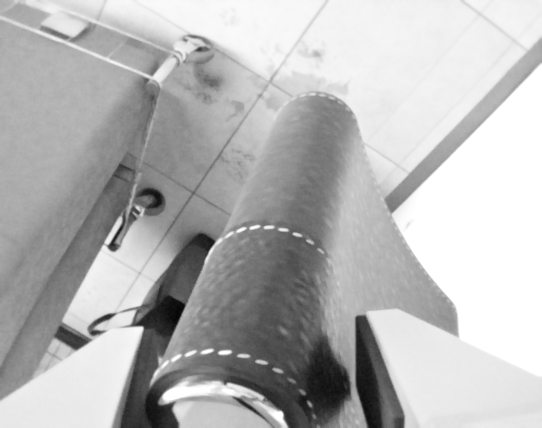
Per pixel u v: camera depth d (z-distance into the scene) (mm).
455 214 1238
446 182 1357
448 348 100
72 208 1065
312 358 101
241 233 120
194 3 1349
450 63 1291
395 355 100
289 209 127
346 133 167
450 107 1357
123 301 2099
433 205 1355
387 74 1347
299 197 132
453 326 196
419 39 1275
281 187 134
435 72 1314
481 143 1294
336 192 143
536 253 900
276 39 1360
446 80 1319
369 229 167
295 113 168
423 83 1338
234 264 112
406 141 1442
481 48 1250
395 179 1517
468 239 1127
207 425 92
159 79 1248
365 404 110
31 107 1095
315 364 101
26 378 1180
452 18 1226
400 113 1400
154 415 93
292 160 144
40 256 975
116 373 99
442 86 1330
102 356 105
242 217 128
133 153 1671
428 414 82
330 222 132
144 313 1699
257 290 105
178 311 1942
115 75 1231
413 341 104
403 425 88
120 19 1418
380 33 1290
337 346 116
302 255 116
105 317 1581
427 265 1223
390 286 169
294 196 132
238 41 1386
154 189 1726
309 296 109
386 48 1308
